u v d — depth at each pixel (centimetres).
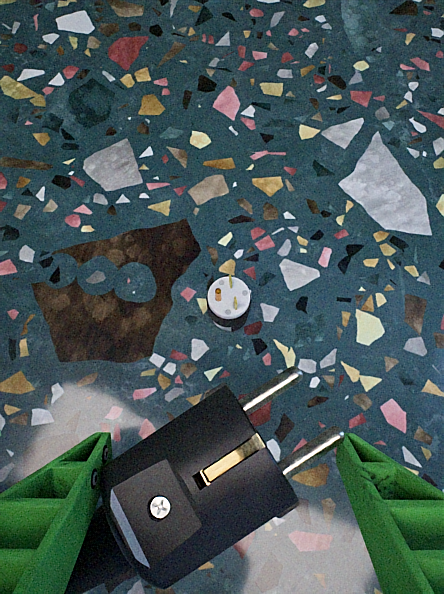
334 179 44.0
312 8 51.3
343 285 40.5
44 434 36.1
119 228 42.1
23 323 39.1
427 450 36.0
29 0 51.3
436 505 9.2
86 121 46.0
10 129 45.6
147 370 37.9
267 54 49.0
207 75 48.0
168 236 41.9
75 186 43.5
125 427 36.4
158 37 49.7
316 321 39.4
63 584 8.7
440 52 49.3
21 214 42.5
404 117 46.5
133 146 45.1
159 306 39.7
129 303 39.7
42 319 39.2
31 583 7.3
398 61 48.9
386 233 42.2
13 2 51.2
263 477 9.8
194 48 49.2
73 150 44.8
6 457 35.6
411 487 10.2
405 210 43.0
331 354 38.4
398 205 43.2
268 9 51.2
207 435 10.2
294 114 46.5
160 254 41.3
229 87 47.5
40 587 7.6
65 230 42.0
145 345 38.5
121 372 37.8
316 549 33.7
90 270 40.7
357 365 38.2
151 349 38.4
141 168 44.2
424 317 39.6
